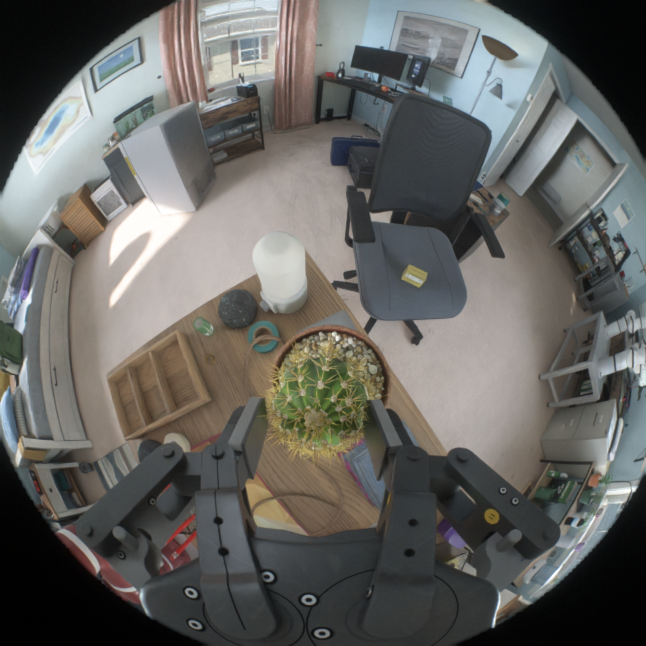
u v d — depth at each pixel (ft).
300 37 2.838
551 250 6.192
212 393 1.200
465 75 2.631
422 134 1.742
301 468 1.100
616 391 1.718
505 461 3.221
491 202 2.969
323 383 0.310
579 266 5.702
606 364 1.938
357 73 5.318
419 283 2.595
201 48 1.762
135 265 4.076
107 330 3.424
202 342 1.303
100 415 2.705
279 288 1.097
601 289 4.471
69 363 2.756
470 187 2.152
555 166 6.283
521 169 6.254
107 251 4.153
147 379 1.138
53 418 1.411
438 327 4.211
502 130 3.251
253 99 3.987
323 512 0.997
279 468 1.086
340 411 0.311
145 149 2.554
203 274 4.147
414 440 1.171
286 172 5.519
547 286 5.253
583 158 3.677
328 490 1.059
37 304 1.791
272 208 4.924
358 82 4.346
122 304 3.696
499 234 5.670
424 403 3.654
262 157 5.801
